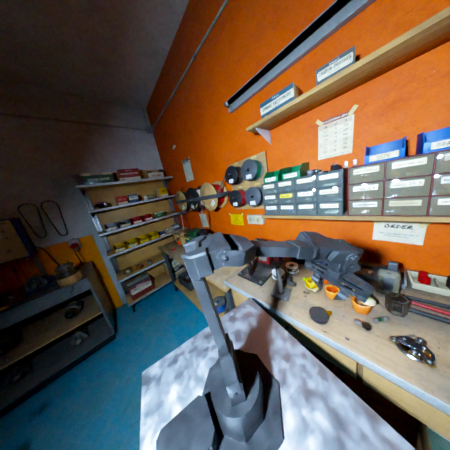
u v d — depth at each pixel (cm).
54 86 159.6
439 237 59.7
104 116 194.6
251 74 95.0
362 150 68.4
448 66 48.1
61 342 159.3
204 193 146.7
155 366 46.8
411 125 56.6
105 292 195.2
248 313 58.9
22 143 150.8
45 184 162.3
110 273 205.5
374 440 27.0
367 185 59.3
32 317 157.4
